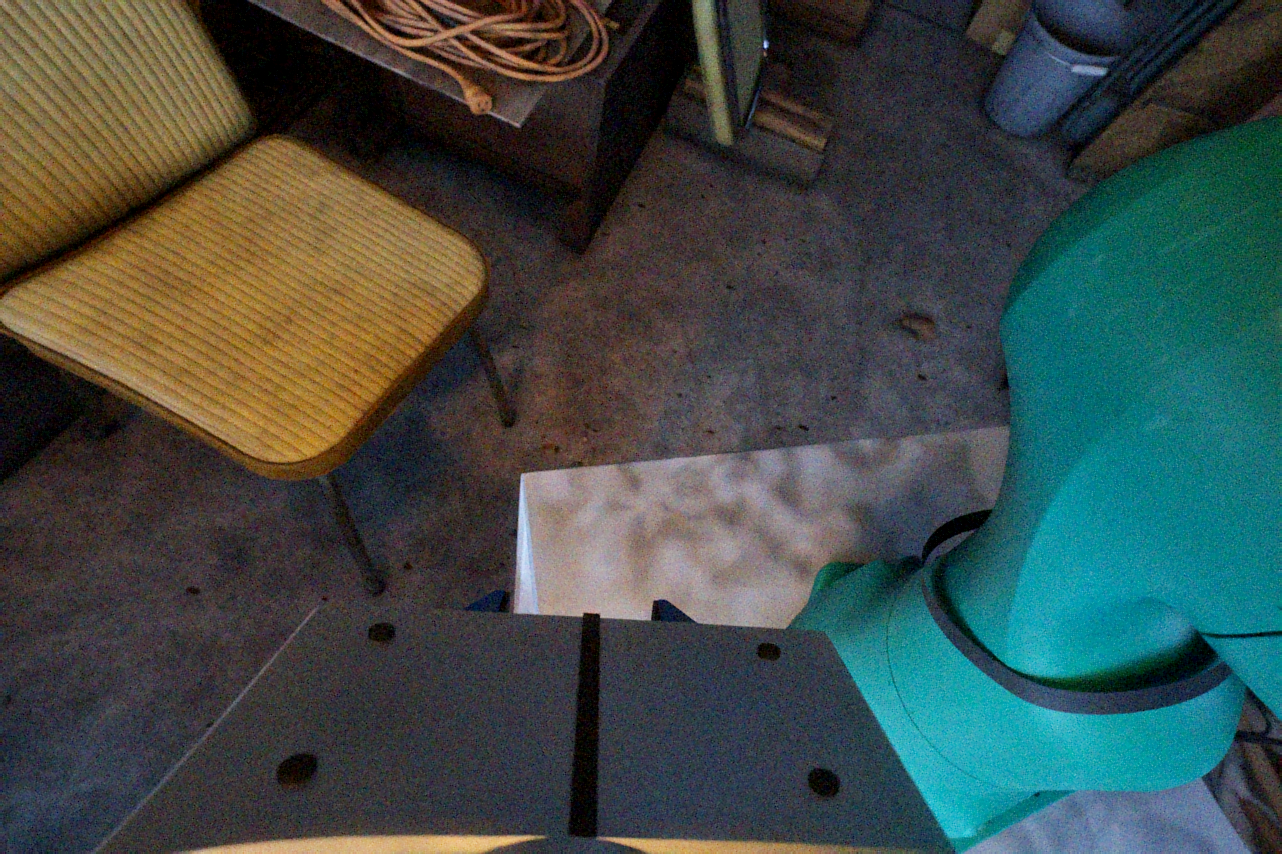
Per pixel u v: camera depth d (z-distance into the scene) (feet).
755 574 1.712
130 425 4.187
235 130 3.359
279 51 5.415
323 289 3.096
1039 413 0.781
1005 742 0.996
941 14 7.844
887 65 7.253
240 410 2.787
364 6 3.949
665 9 4.840
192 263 3.033
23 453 3.969
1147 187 0.682
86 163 2.931
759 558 1.733
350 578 4.021
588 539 1.671
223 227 3.142
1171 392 0.644
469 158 5.558
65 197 2.922
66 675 3.619
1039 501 0.802
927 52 7.483
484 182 5.536
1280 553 0.615
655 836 0.417
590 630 0.628
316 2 3.944
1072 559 0.798
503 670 0.561
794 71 6.923
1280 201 0.631
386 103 5.411
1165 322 0.647
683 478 1.792
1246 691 4.301
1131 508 0.705
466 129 5.369
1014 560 0.864
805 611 1.655
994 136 7.051
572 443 4.662
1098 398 0.700
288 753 0.454
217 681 3.686
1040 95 6.721
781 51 7.026
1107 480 0.716
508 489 4.434
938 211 6.401
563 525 1.675
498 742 0.480
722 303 5.450
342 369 2.945
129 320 2.870
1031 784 1.064
